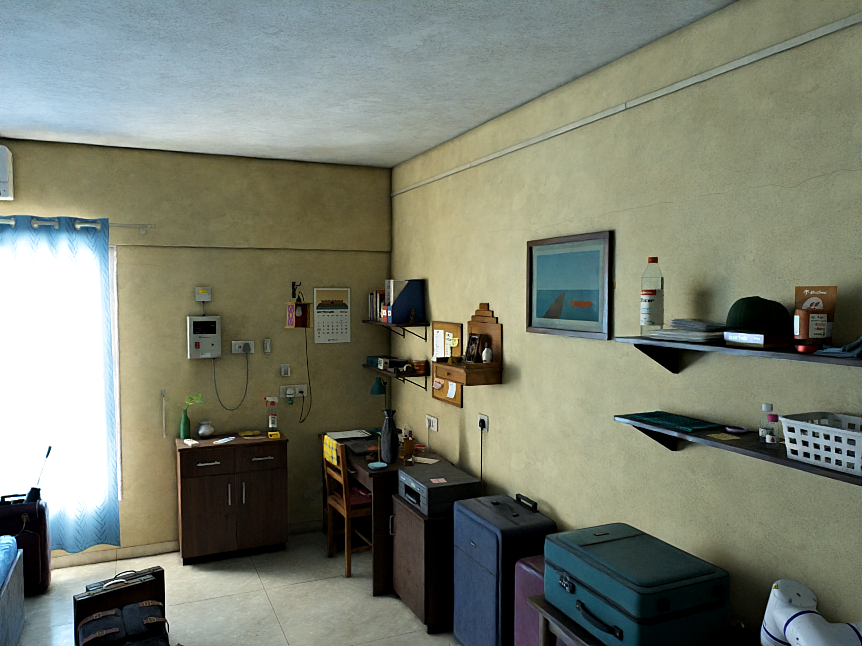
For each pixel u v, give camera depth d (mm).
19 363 4113
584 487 3003
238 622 3671
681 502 2467
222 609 3821
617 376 2782
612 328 2804
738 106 2200
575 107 3007
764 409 2001
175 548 4672
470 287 3983
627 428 2731
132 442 4535
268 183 4796
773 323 1937
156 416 4589
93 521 4382
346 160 4851
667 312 2513
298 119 3698
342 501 4397
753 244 2158
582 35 2487
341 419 5122
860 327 1845
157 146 4383
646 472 2634
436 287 4432
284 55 2697
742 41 2181
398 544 3863
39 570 3969
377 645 3431
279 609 3821
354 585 4133
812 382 1979
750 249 2169
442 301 4350
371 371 5202
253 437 4661
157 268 4548
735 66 2195
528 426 3423
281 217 4844
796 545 2038
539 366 3318
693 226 2387
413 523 3644
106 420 4353
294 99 3313
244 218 4740
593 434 2936
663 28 2421
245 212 4741
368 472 3942
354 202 5059
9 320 4150
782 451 1903
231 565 4436
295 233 4890
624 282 2730
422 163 4603
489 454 3810
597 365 2901
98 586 3282
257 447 4534
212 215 4652
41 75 2945
